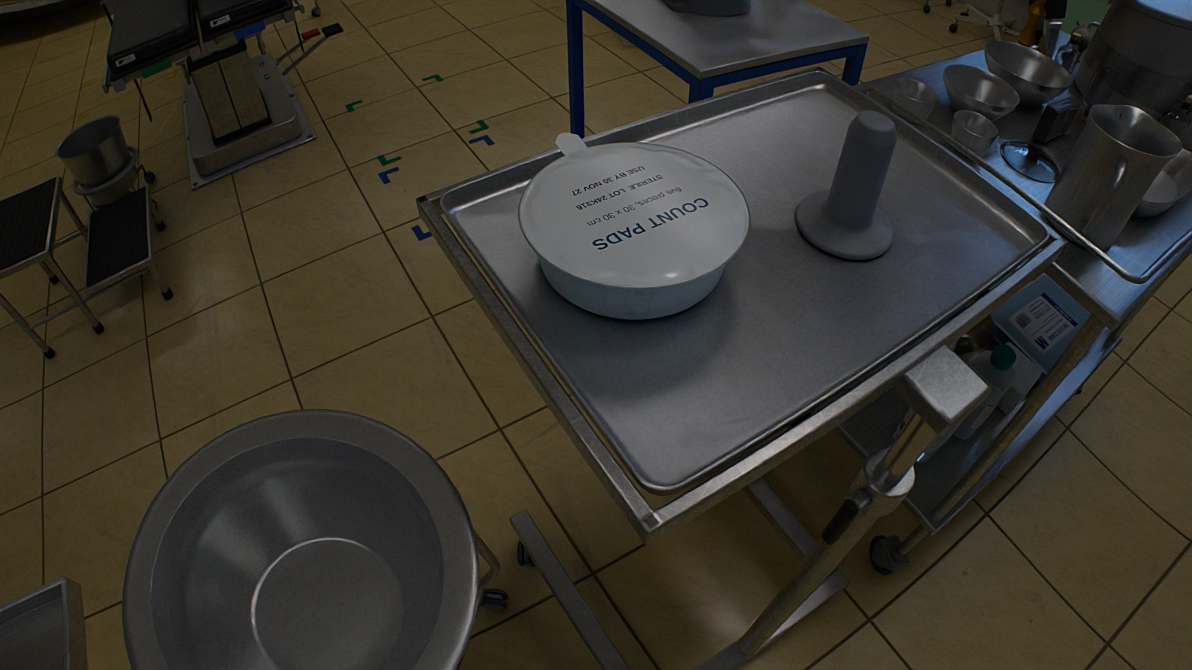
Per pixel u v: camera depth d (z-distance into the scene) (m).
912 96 0.873
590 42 2.885
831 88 0.751
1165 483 1.357
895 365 0.466
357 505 0.653
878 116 0.500
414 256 1.964
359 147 2.371
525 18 3.093
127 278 1.744
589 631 1.119
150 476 1.459
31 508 1.373
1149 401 1.528
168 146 2.500
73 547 1.310
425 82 2.681
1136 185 0.601
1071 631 1.143
